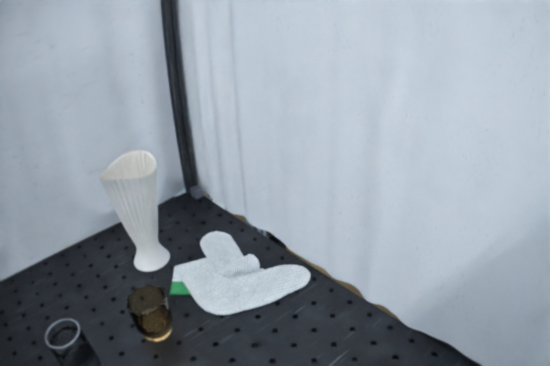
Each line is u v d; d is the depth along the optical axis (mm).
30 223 819
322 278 865
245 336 724
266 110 815
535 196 491
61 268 848
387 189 661
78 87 803
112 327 715
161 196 1103
